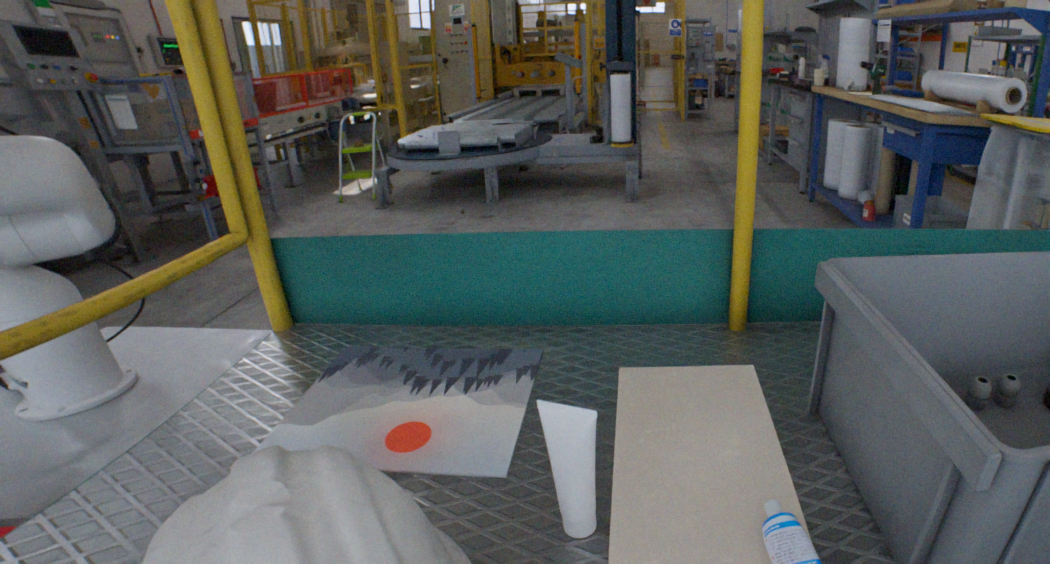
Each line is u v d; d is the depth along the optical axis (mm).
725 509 437
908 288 541
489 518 424
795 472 478
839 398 495
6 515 483
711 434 531
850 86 3382
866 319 412
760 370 640
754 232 704
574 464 378
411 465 474
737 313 720
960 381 593
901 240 714
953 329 568
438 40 7064
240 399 554
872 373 426
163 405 654
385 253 700
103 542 370
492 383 606
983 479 263
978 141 2331
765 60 7208
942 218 2527
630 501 447
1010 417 524
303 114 4995
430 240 695
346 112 5873
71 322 405
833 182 3807
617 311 744
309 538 247
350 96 5858
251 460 291
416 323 744
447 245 699
